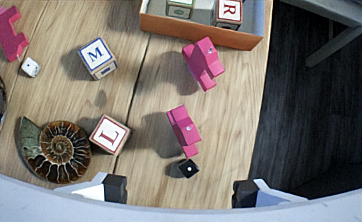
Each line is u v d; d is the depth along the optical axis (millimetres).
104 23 339
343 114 1118
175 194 270
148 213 70
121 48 330
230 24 328
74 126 271
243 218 69
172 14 344
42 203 62
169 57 335
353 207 66
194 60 291
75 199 71
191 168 269
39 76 297
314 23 1288
